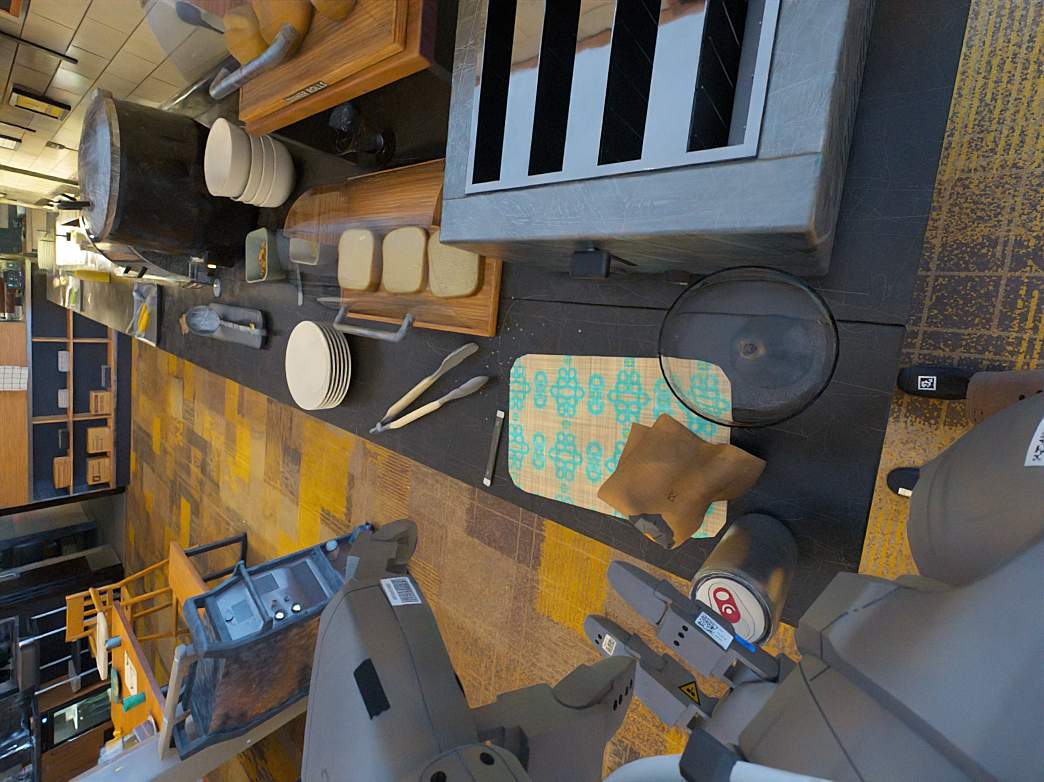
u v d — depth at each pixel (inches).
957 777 2.96
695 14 10.54
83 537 289.50
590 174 12.36
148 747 70.52
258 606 65.93
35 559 276.72
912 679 3.20
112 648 113.86
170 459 183.71
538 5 13.35
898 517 40.64
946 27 13.18
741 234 10.16
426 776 4.17
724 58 11.93
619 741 58.53
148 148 35.45
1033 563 3.19
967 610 3.23
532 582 67.09
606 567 59.28
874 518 41.71
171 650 187.55
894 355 14.04
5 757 215.44
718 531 17.42
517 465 23.62
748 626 11.71
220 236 41.60
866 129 14.38
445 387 27.11
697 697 11.04
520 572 68.52
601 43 12.08
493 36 15.01
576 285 21.23
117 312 83.27
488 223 14.81
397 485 87.62
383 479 90.51
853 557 14.78
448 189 16.01
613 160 12.90
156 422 196.05
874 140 14.26
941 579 4.80
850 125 12.95
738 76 12.48
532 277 22.86
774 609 11.47
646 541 19.27
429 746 4.68
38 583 220.19
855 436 14.69
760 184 9.78
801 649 4.43
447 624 79.16
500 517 70.88
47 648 222.11
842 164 12.58
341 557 83.13
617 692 7.01
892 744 3.22
